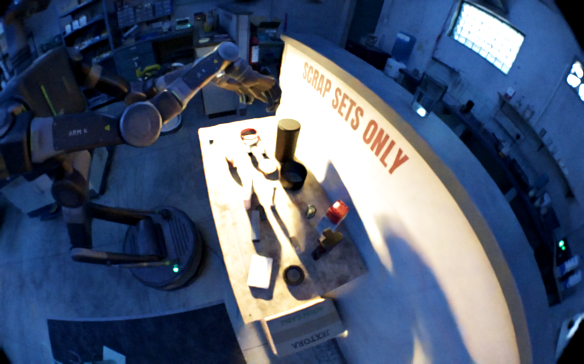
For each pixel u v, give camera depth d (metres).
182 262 0.906
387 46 2.253
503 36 0.730
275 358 0.847
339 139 0.531
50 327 0.466
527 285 0.111
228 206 0.596
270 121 0.880
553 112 0.472
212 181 0.645
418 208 0.328
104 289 0.871
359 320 0.608
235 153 0.734
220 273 1.133
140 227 0.867
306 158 0.759
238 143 0.769
